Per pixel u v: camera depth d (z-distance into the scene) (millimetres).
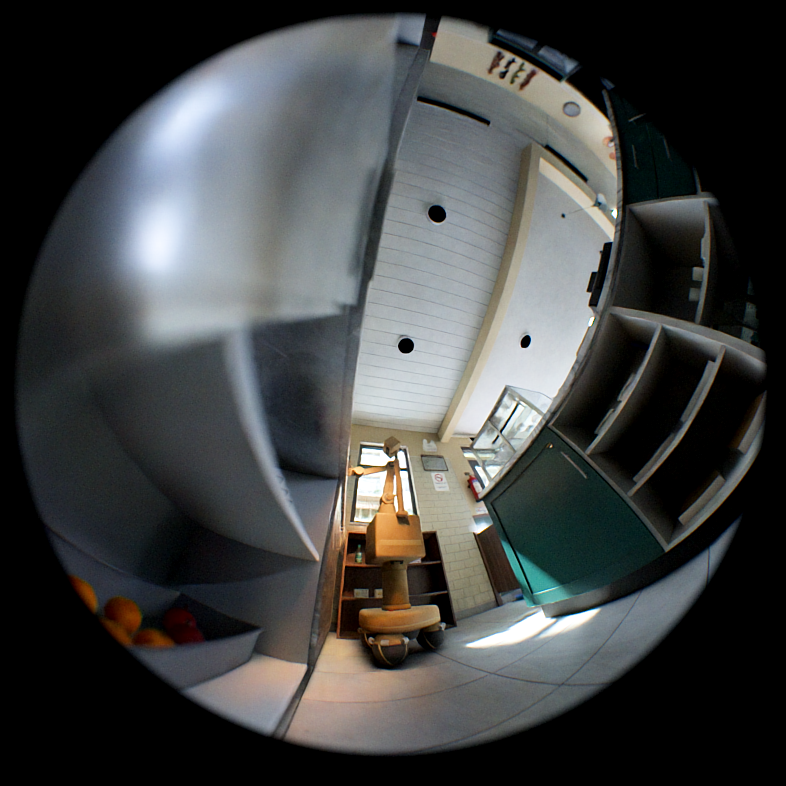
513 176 1289
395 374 2745
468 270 2031
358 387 2828
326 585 428
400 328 2400
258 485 163
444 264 1997
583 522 392
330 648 344
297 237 88
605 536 277
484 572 1177
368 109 67
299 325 429
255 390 516
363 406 3016
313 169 66
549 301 2202
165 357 84
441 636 383
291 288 102
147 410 108
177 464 155
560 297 2156
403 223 1736
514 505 791
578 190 1051
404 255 1936
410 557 747
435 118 889
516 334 2483
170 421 115
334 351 470
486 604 862
